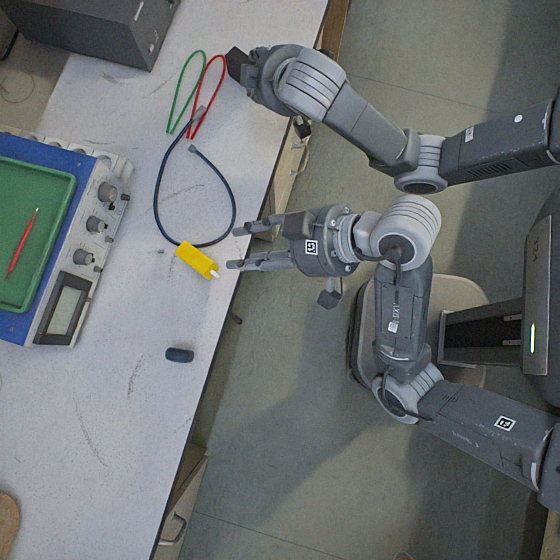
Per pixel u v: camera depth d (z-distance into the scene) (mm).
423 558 1377
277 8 828
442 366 1231
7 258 584
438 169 652
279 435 1451
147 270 737
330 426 1454
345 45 1715
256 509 1409
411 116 1656
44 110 794
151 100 795
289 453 1440
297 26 820
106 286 733
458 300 1265
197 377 704
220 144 777
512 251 1556
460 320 1131
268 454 1440
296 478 1425
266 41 815
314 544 1388
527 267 547
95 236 669
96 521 665
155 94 797
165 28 799
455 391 551
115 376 705
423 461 1430
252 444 1446
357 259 477
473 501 1406
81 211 608
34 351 714
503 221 1577
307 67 462
